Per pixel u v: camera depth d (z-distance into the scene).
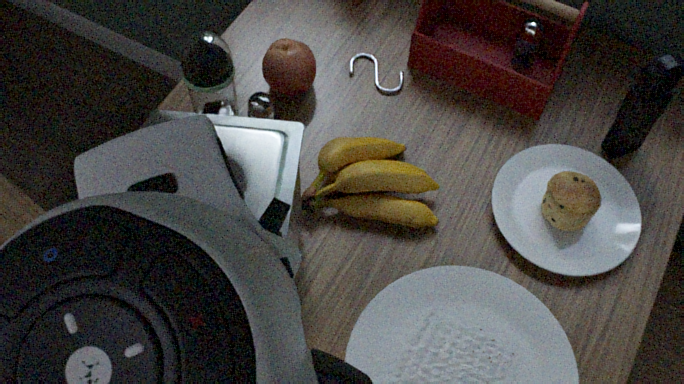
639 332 0.845
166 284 0.147
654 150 0.988
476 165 0.965
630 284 0.878
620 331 0.845
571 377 0.796
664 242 0.911
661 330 1.160
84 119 1.915
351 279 0.872
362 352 0.809
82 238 0.152
